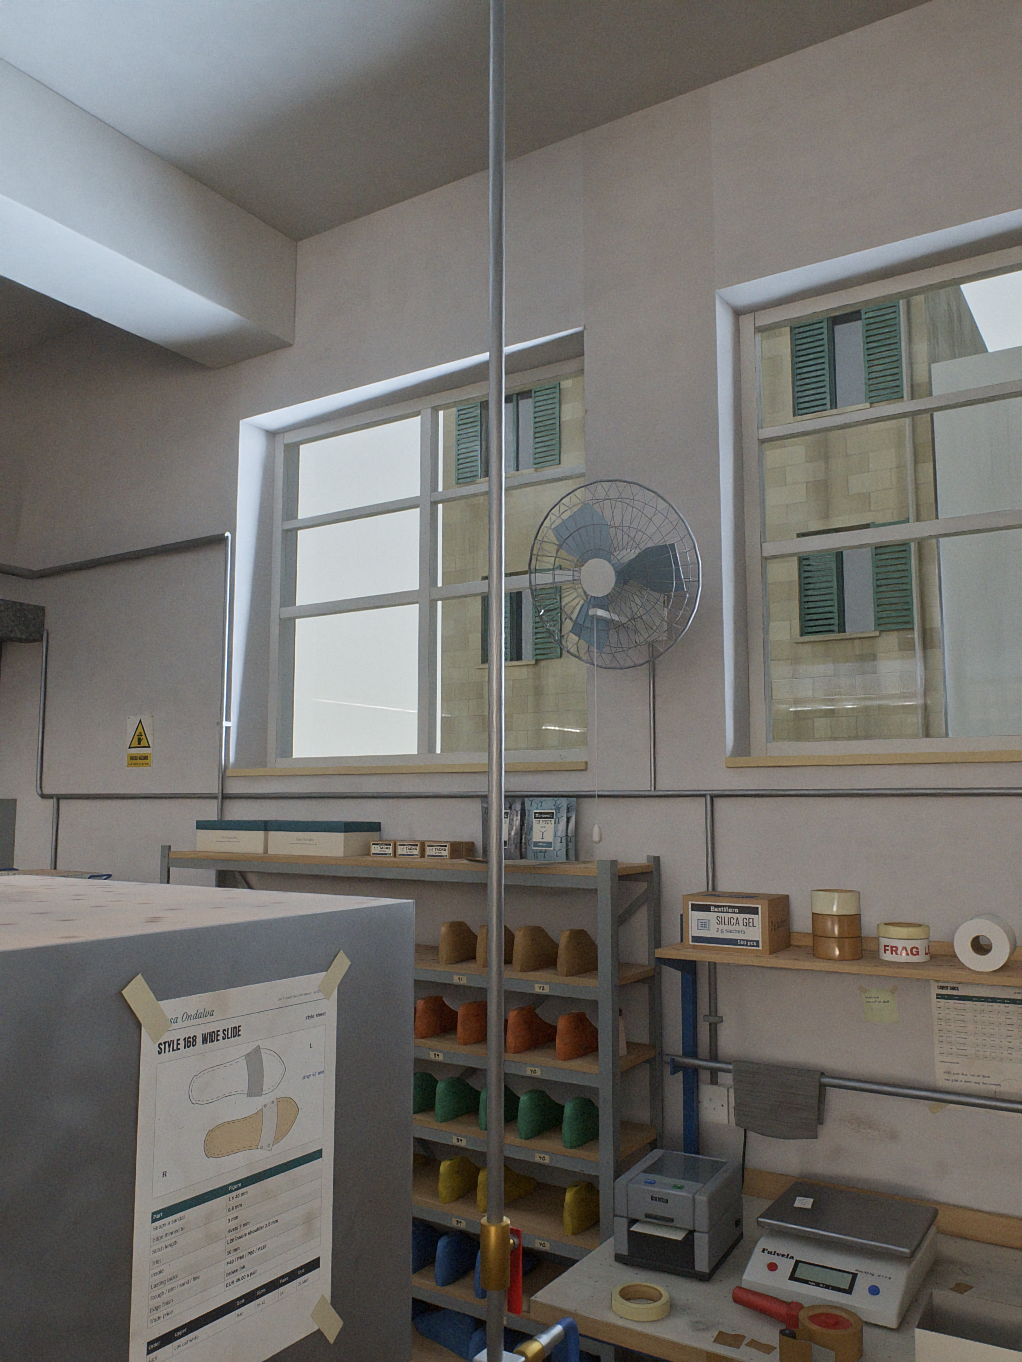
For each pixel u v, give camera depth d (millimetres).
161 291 3286
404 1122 1004
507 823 2877
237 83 2887
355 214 3541
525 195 3196
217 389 3873
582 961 2578
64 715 4188
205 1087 805
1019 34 2459
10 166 2784
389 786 3268
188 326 3530
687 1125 2582
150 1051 764
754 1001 2591
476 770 3080
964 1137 2310
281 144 3160
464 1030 2698
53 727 4219
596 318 3019
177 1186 777
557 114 3022
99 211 3016
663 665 2807
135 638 3994
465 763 3336
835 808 2529
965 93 2515
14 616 4207
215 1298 800
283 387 3686
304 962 904
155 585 3959
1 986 673
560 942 2558
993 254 2616
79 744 4119
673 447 2850
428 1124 2720
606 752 2874
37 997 693
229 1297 811
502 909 1054
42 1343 680
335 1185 919
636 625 2723
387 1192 977
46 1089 695
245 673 3743
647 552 2558
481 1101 2651
